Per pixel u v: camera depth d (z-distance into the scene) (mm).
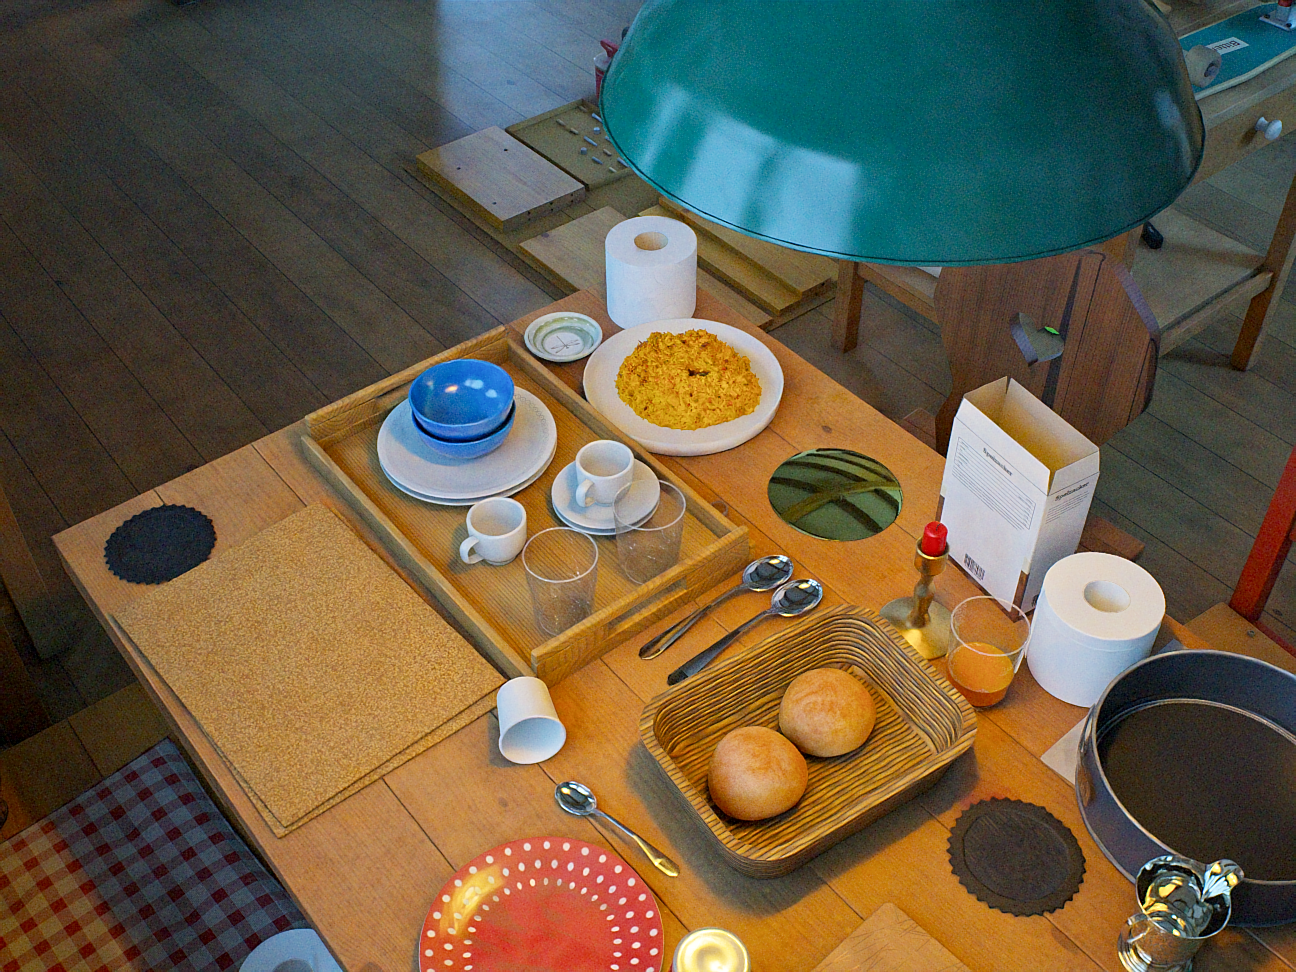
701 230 3243
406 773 1290
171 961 1425
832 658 1362
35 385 2894
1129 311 1662
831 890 1200
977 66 678
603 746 1311
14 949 1433
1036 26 688
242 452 1615
